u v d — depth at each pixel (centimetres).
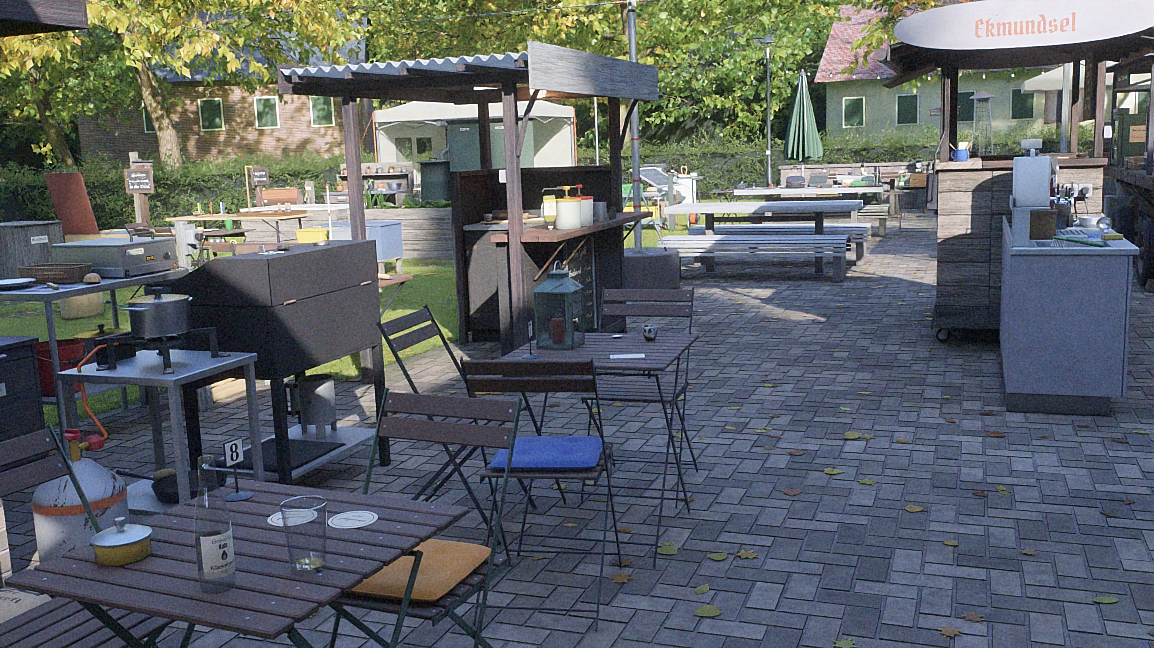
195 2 2698.7
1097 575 344.5
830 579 349.1
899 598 333.2
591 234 743.4
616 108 787.0
